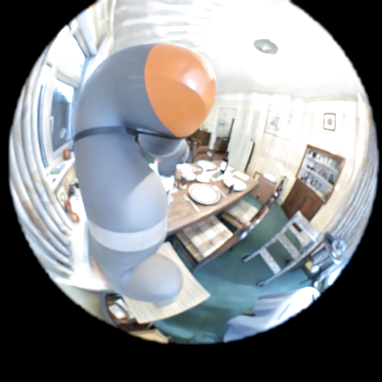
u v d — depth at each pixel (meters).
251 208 1.082
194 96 0.097
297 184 1.512
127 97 0.082
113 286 0.060
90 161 0.075
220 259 0.858
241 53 0.986
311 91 0.855
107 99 0.077
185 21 0.499
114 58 0.059
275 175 2.209
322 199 0.744
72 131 0.728
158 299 0.077
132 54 0.060
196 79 0.086
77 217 0.317
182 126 0.142
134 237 0.083
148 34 0.695
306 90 0.949
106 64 0.059
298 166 1.606
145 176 0.116
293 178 1.704
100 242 0.068
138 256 0.085
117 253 0.071
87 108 0.071
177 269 0.169
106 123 0.090
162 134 0.175
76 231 0.260
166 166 0.488
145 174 0.118
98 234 0.067
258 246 0.992
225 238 0.698
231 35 0.650
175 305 0.158
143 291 0.078
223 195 0.889
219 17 0.375
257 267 0.683
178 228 0.543
